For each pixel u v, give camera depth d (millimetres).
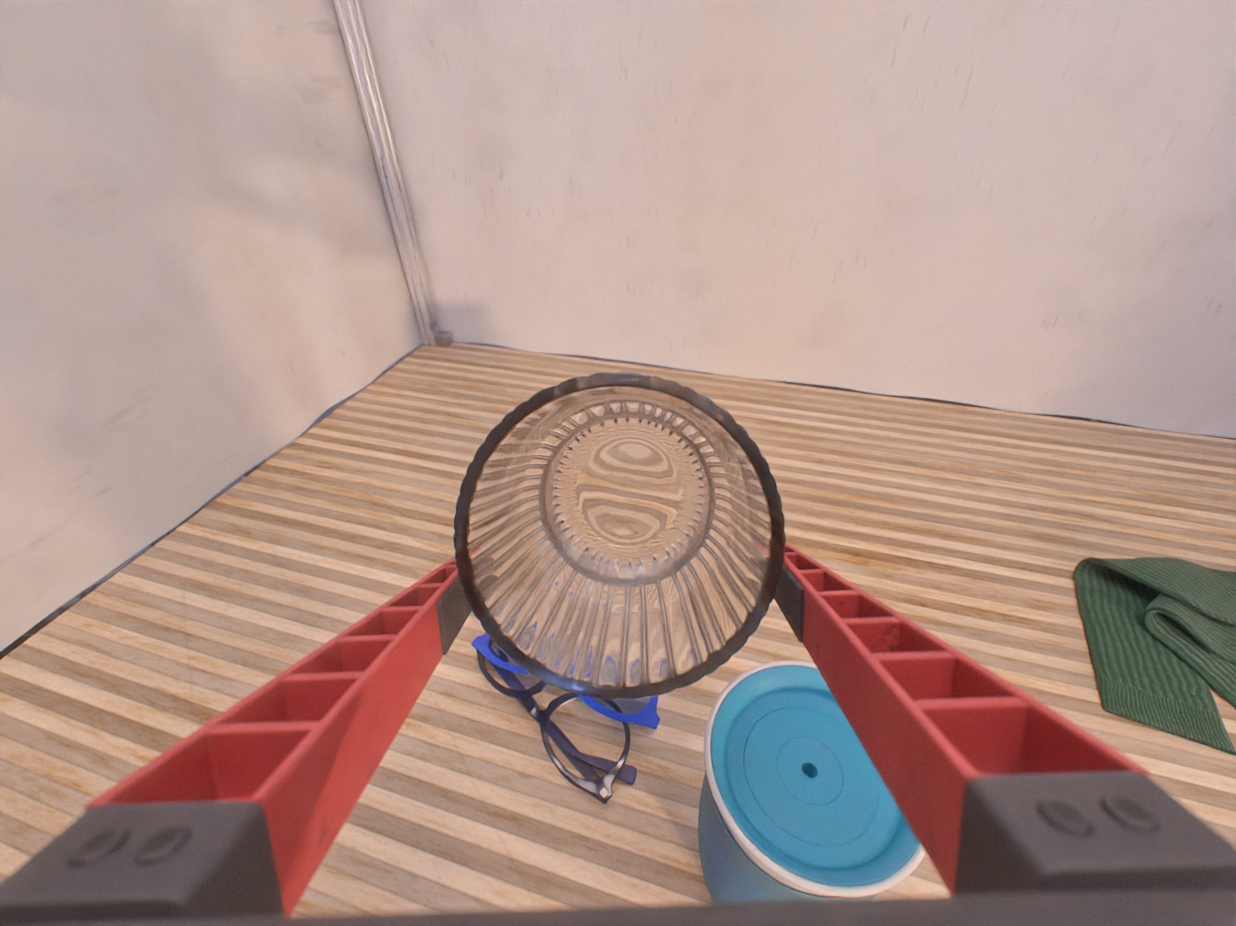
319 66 574
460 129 636
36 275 382
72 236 399
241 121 506
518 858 293
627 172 612
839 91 513
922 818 73
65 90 382
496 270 730
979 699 78
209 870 56
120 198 423
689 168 589
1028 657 385
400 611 117
